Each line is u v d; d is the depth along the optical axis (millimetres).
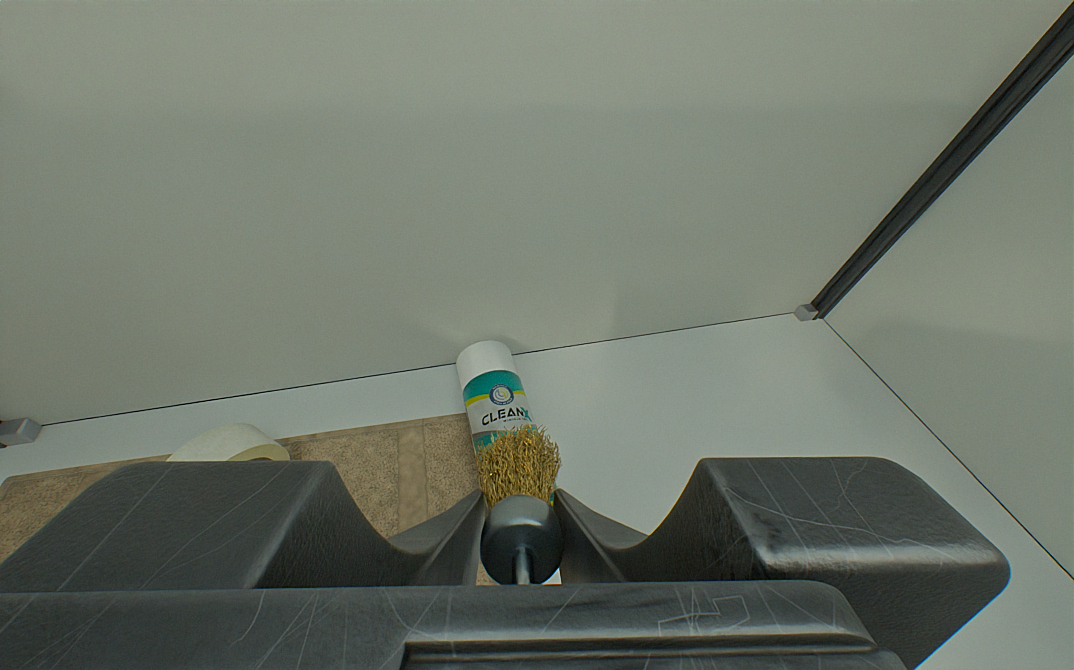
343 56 223
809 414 456
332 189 277
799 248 458
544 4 228
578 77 261
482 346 406
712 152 331
